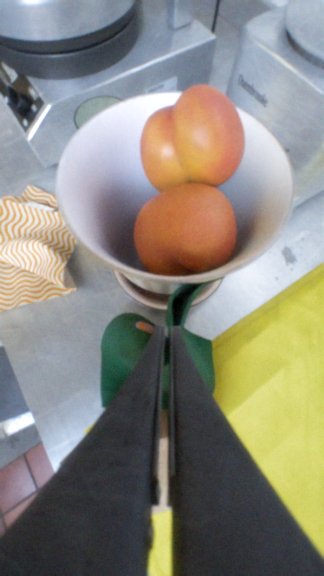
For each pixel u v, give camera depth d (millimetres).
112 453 54
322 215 368
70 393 286
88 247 159
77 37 284
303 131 255
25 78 326
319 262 341
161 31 356
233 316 316
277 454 263
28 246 321
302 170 283
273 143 191
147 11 374
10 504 967
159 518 245
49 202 375
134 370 79
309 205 374
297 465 259
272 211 183
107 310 320
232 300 323
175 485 51
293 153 278
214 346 302
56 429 273
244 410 278
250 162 213
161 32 355
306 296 323
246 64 271
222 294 326
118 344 247
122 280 305
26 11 254
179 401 69
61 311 320
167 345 101
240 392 284
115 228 281
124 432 59
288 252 347
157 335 98
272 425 273
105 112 203
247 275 336
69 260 345
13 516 954
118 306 322
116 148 227
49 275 309
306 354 298
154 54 337
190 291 175
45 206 352
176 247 170
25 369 296
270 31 253
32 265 327
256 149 204
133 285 313
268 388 286
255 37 250
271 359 297
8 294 327
